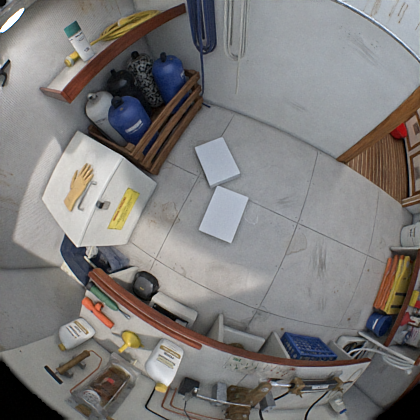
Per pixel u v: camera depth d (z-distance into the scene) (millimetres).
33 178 528
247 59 763
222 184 1081
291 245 951
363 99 583
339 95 664
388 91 438
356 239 930
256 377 360
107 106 720
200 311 839
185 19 617
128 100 652
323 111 825
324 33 421
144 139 787
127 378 241
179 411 198
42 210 632
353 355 561
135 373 287
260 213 1019
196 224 1008
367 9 195
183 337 430
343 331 704
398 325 360
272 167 1109
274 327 785
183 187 1080
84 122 764
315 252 927
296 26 461
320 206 1018
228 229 937
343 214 992
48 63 347
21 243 466
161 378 235
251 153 1143
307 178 1080
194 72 910
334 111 775
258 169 1106
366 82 494
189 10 466
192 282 900
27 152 448
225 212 967
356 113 684
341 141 939
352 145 902
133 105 659
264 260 931
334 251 919
